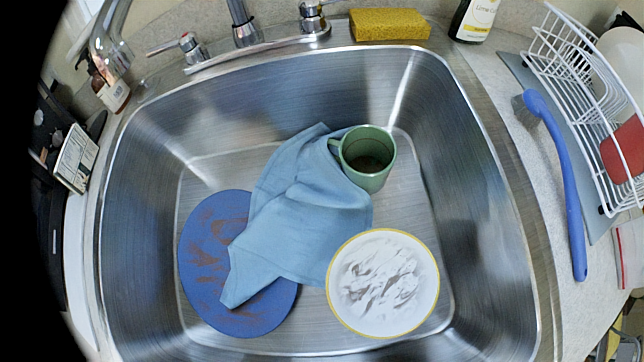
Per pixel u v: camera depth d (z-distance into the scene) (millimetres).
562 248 151
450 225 291
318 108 331
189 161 342
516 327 143
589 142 218
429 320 265
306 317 255
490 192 201
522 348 119
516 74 257
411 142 401
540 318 118
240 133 332
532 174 187
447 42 272
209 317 210
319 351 230
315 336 242
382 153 343
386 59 271
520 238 158
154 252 206
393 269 295
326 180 343
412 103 347
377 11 257
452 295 283
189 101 232
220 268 263
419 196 356
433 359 182
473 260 234
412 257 287
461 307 256
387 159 334
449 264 297
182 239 257
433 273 249
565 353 94
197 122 274
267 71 243
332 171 312
